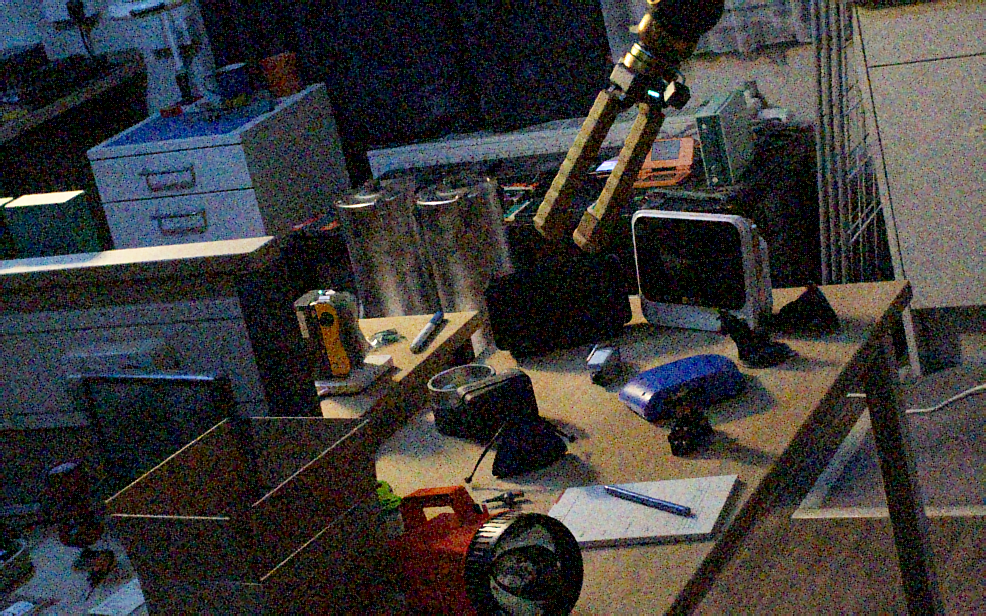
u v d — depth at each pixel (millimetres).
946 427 4492
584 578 2438
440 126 5630
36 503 2968
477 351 4232
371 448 2481
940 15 4466
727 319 2943
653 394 2813
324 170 5531
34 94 5682
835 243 4715
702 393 2840
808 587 3967
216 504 2540
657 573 2409
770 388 2842
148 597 2431
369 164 5840
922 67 4520
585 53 5409
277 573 2357
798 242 5417
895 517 3178
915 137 4580
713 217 3033
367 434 2470
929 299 4697
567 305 3138
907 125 4578
